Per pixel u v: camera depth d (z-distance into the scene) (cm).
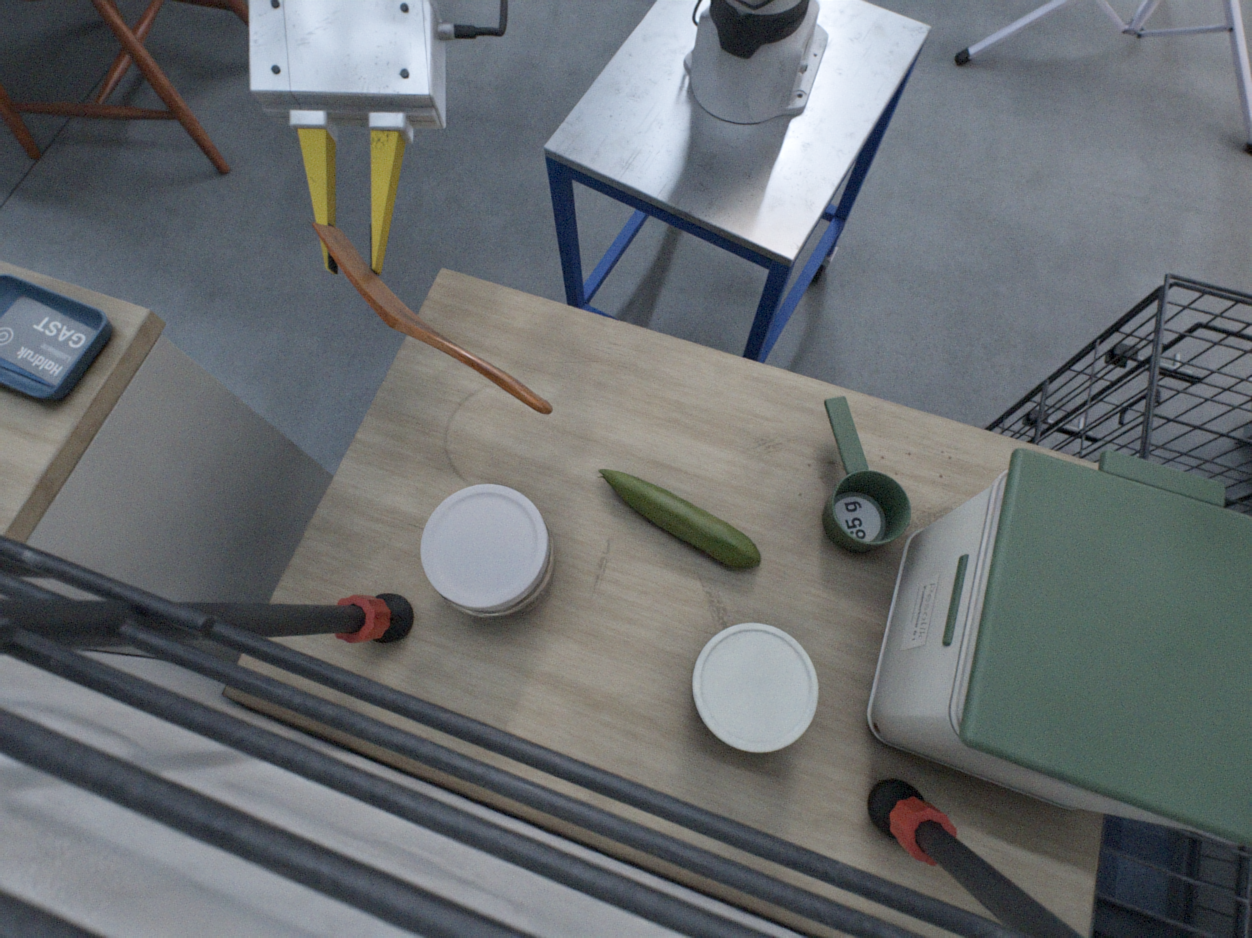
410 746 29.1
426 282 154.7
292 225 160.6
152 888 24.3
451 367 73.0
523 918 35.5
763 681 54.9
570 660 62.9
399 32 46.3
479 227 159.3
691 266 154.7
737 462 68.8
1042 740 40.9
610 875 22.3
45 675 48.2
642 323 150.2
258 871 29.1
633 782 34.3
